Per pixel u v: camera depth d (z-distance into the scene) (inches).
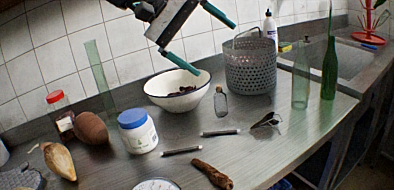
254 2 40.47
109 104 32.95
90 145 24.91
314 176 43.52
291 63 36.98
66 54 27.70
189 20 35.53
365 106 37.81
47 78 27.16
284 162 18.28
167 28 15.30
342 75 47.31
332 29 56.52
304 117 23.70
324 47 49.21
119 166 21.04
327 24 54.32
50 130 28.94
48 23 24.68
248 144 21.55
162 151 22.59
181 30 35.49
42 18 23.89
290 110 25.54
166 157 21.65
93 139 22.98
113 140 25.43
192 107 28.73
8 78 23.40
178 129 25.87
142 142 21.86
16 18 21.44
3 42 21.31
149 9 12.41
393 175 39.85
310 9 49.60
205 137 23.76
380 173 43.09
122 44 31.62
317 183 41.40
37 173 18.82
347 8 59.21
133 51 32.85
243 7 39.66
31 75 25.57
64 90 29.16
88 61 29.82
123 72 33.17
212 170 18.08
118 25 30.30
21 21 22.10
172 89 33.25
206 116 27.53
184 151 22.15
